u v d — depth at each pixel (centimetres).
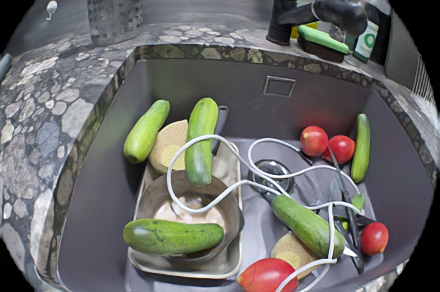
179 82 38.7
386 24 34.0
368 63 41.9
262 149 47.5
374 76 35.5
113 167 27.1
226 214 34.1
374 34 32.5
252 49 33.5
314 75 36.7
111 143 26.3
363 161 39.4
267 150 47.4
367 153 39.4
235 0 38.1
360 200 33.3
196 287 27.2
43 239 10.5
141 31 36.4
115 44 33.1
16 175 13.2
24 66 31.4
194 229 24.9
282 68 36.2
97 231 20.7
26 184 12.9
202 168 28.8
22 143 15.9
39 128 17.6
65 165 15.3
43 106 20.3
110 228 24.6
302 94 40.2
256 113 44.2
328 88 38.6
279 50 34.0
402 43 30.2
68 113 19.4
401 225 25.4
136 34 35.1
